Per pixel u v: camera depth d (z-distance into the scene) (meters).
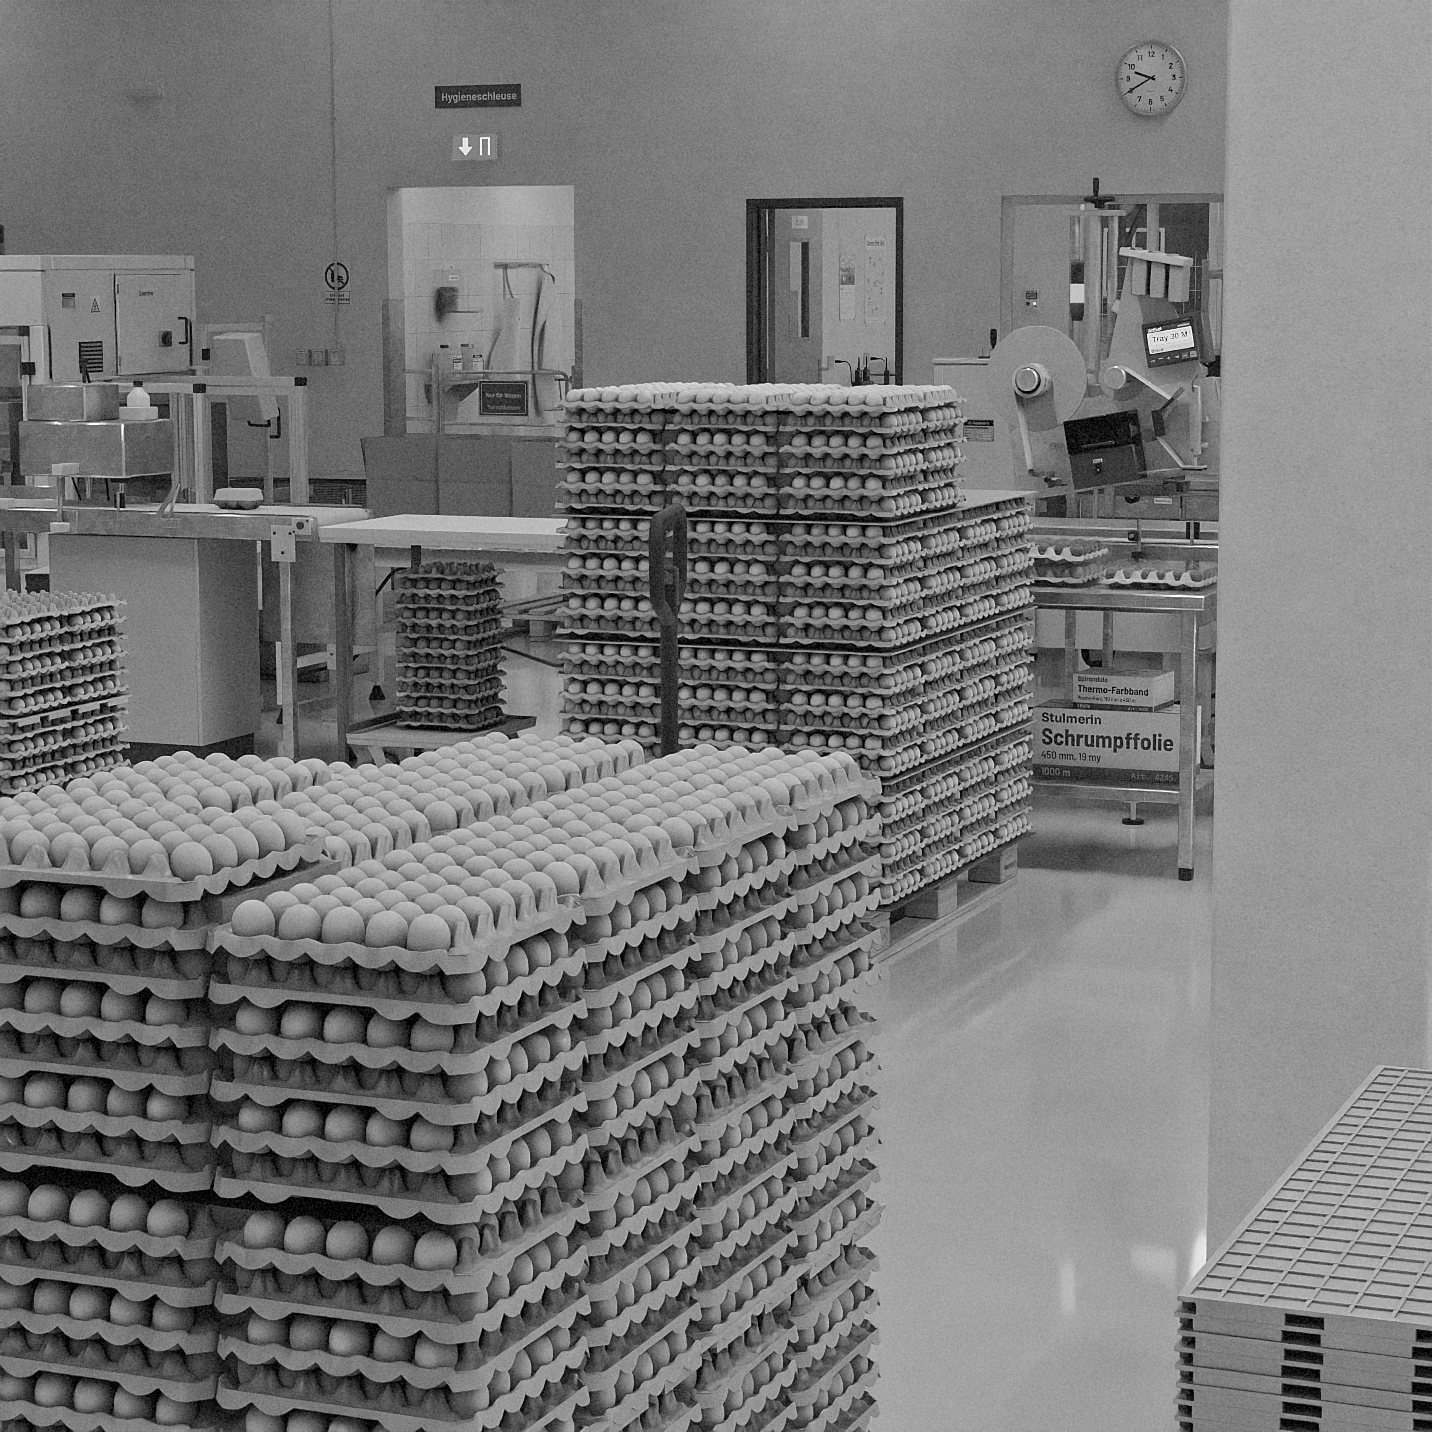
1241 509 5.091
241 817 3.444
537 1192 3.359
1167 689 9.290
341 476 15.945
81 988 3.295
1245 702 5.128
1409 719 5.032
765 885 3.885
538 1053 3.293
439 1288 3.184
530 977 3.242
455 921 3.172
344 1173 3.206
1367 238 4.963
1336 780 5.088
